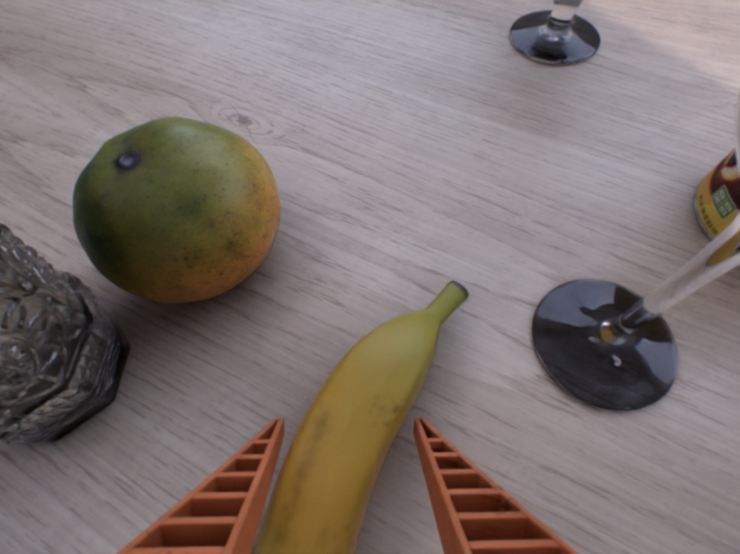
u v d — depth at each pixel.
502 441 0.154
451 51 0.268
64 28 0.297
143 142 0.145
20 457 0.157
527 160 0.220
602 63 0.256
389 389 0.136
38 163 0.232
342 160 0.225
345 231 0.202
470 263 0.191
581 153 0.221
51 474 0.154
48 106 0.256
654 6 0.283
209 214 0.143
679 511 0.141
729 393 0.159
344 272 0.191
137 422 0.162
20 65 0.277
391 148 0.228
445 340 0.174
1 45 0.289
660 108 0.235
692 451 0.150
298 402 0.164
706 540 0.137
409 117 0.239
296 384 0.167
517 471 0.149
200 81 0.262
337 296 0.185
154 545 0.089
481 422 0.157
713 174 0.194
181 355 0.175
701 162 0.215
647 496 0.144
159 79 0.265
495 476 0.148
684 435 0.153
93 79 0.267
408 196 0.211
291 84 0.257
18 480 0.154
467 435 0.155
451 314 0.165
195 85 0.260
